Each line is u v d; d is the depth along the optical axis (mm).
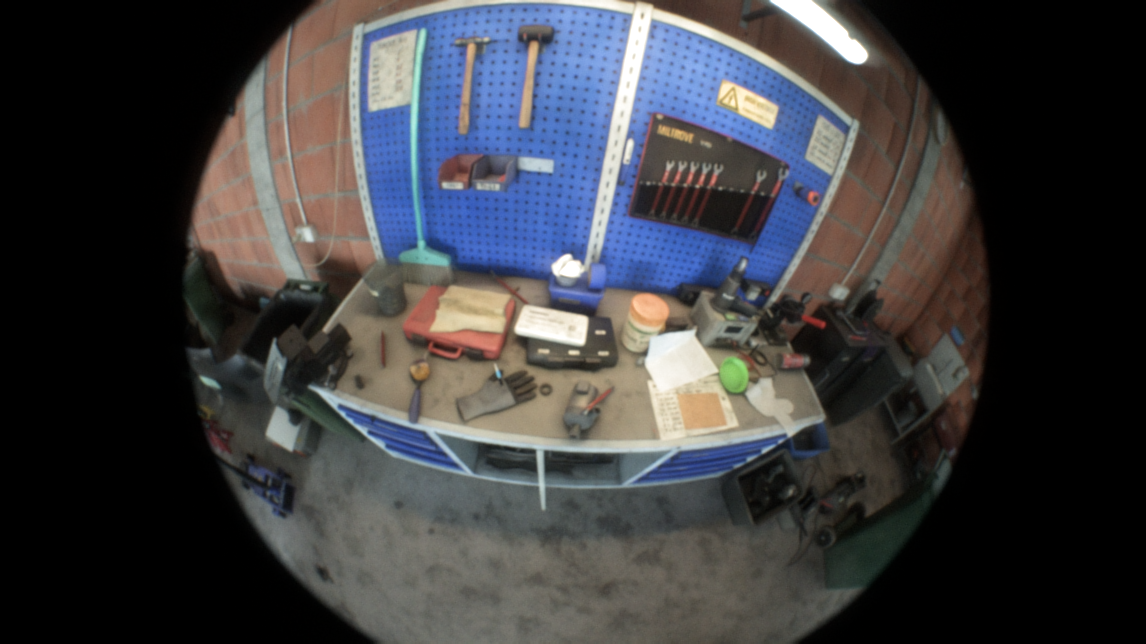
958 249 805
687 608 668
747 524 951
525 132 742
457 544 859
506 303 908
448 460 951
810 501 979
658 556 950
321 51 350
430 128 693
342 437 1066
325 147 665
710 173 824
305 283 836
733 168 803
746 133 712
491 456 1203
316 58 361
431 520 918
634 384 816
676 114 698
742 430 714
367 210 876
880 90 416
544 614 640
